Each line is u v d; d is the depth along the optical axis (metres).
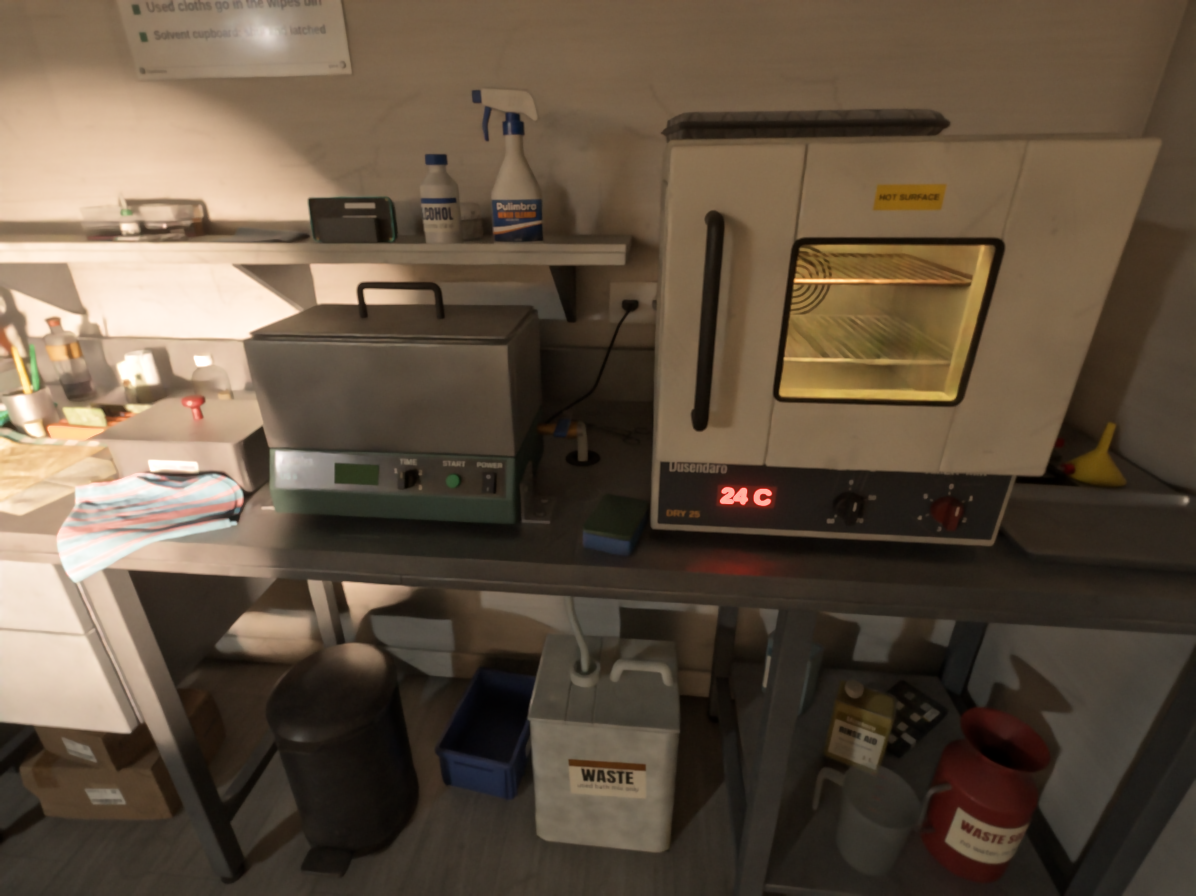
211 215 1.223
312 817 1.196
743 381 0.630
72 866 1.235
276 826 1.307
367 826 1.220
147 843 1.276
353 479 0.797
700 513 0.749
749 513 0.741
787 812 1.139
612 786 1.172
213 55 1.095
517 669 1.647
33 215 1.264
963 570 0.718
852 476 0.706
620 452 1.028
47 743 1.269
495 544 0.777
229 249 0.967
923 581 0.699
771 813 0.938
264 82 1.108
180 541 0.791
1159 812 0.849
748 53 1.009
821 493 0.719
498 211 0.927
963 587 0.689
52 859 1.248
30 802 1.362
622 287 1.185
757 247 0.573
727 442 0.662
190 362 1.332
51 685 0.954
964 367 0.600
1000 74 0.984
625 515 0.779
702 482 0.730
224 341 1.306
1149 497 0.839
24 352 1.407
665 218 0.613
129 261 0.995
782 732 0.863
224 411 0.953
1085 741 1.073
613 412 1.198
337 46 1.068
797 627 0.781
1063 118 1.000
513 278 1.211
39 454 1.036
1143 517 0.814
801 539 0.781
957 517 0.685
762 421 0.647
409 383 0.746
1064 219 0.536
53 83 1.149
